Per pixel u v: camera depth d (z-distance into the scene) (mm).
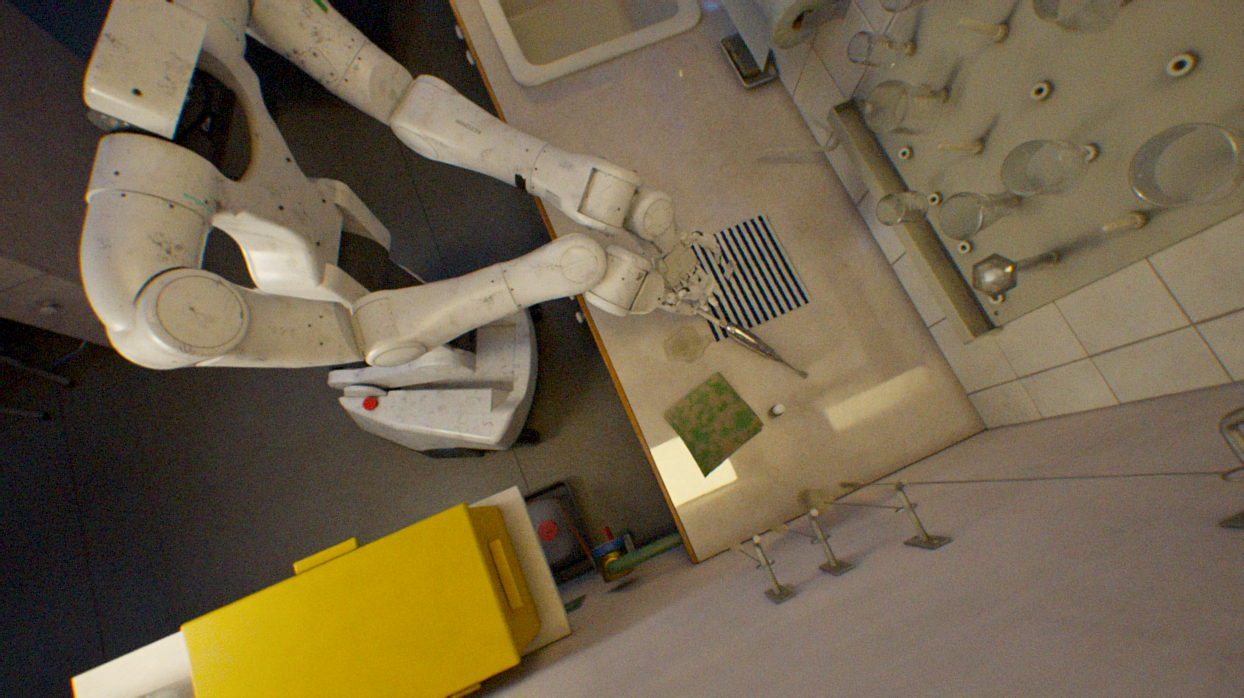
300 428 1948
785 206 1182
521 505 922
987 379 1003
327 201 861
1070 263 733
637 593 982
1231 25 485
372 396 1587
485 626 706
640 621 753
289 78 2074
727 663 457
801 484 1041
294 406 1967
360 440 1934
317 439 1937
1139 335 697
